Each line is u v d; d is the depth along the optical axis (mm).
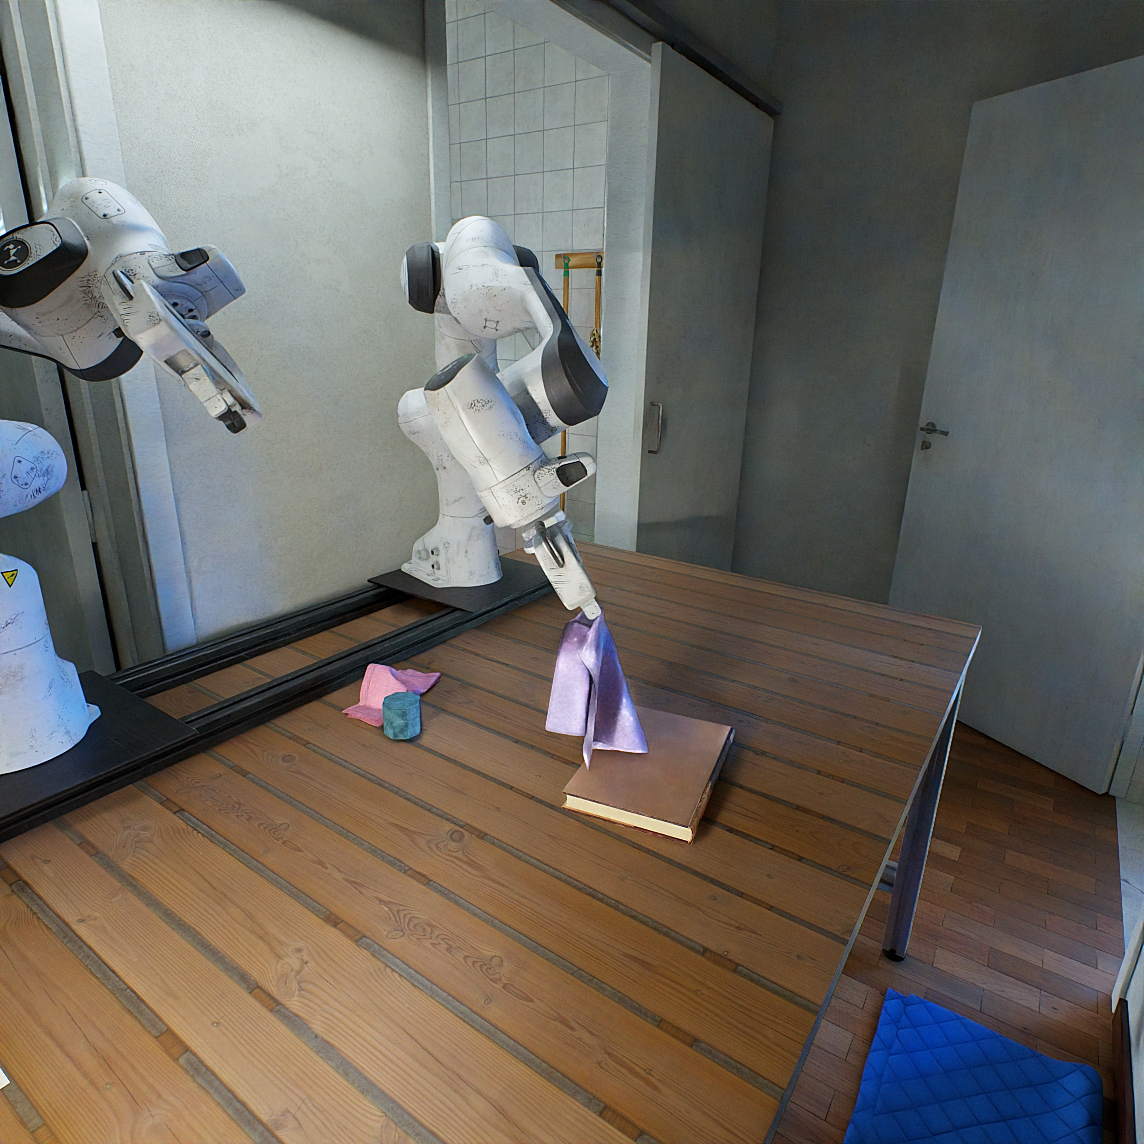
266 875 761
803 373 3055
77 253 734
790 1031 604
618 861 792
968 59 2491
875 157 2715
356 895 737
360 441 1520
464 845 811
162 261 742
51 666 879
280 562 1415
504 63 3027
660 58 2083
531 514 797
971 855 2037
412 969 654
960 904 1861
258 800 879
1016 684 2512
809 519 3195
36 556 1312
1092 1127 1301
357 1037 591
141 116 1071
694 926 708
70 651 1344
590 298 3077
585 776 896
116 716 968
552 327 856
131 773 901
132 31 1041
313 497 1450
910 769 971
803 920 718
